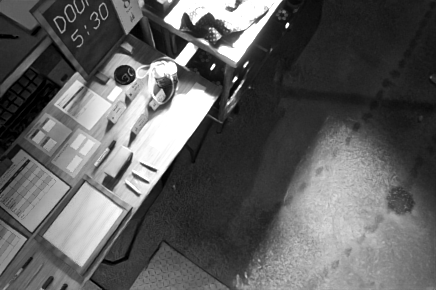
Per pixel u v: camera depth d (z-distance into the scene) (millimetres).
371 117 1807
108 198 915
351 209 1649
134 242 1599
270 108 1824
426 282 1542
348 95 1850
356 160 1730
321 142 1761
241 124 1794
